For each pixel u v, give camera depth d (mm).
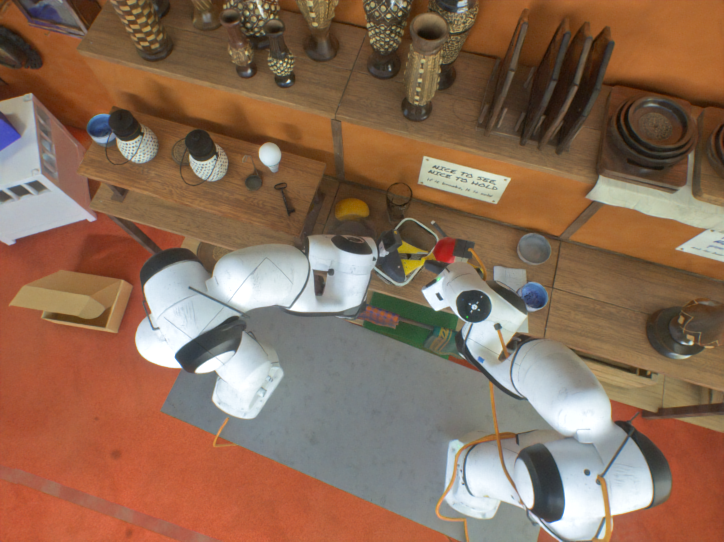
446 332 1545
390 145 1315
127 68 1349
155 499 1989
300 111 1293
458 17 1055
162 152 1413
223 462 2036
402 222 1445
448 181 1393
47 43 1923
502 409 1384
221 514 1969
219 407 1380
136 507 1979
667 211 1204
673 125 1165
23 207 2163
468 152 1237
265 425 1371
